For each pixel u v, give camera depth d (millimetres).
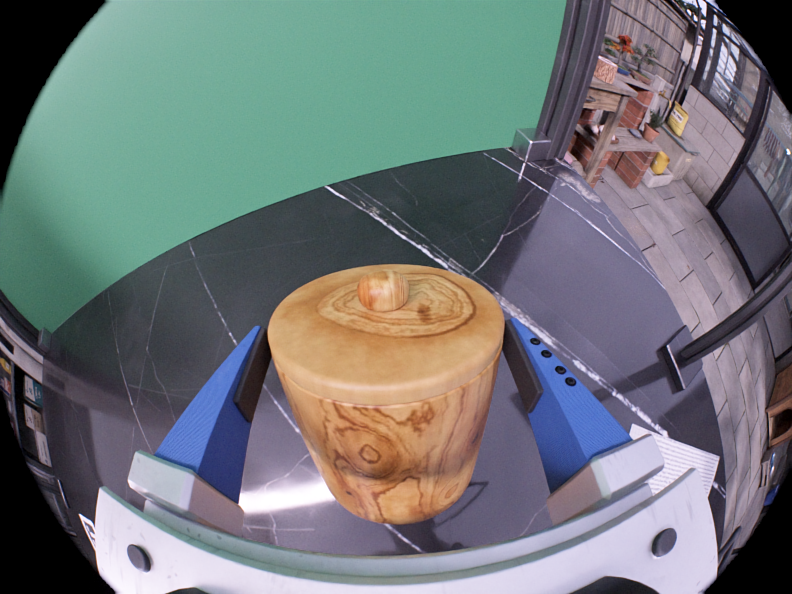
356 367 76
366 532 172
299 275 281
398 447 80
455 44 228
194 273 283
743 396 852
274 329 92
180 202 259
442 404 76
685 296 1240
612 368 232
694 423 190
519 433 210
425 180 345
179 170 228
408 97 275
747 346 1024
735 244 1430
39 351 178
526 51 247
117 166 170
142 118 153
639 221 1517
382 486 91
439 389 74
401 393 70
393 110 284
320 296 112
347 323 94
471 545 165
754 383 867
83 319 246
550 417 70
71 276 207
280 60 188
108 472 148
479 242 299
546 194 339
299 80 215
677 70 1222
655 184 1686
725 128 1034
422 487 95
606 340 246
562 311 262
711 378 975
